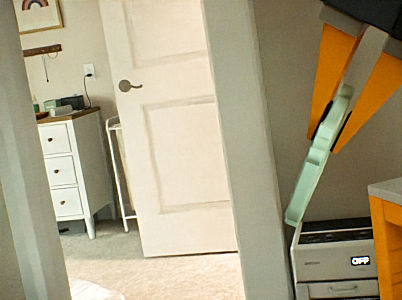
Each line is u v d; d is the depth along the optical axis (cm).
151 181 318.6
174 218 319.8
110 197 413.4
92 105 412.2
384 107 187.7
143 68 308.2
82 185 376.0
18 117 49.5
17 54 50.8
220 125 187.5
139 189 320.9
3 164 48.6
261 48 192.0
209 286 278.0
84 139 384.5
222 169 309.2
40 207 51.3
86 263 336.9
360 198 194.5
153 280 296.1
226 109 185.8
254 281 194.5
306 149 195.1
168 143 312.8
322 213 198.0
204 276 291.0
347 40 39.2
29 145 50.7
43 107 420.2
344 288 171.6
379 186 96.2
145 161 317.2
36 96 419.8
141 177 319.4
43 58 413.4
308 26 187.8
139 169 318.8
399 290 97.8
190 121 308.1
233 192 190.3
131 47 307.9
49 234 52.4
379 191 95.0
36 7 406.6
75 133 371.9
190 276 293.8
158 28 302.5
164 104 310.3
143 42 305.5
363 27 38.2
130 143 317.1
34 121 53.1
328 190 196.1
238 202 190.6
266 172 186.9
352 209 195.7
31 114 52.8
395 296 97.7
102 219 425.4
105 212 423.9
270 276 193.0
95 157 397.3
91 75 407.1
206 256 318.2
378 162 191.2
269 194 188.0
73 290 250.9
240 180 189.1
